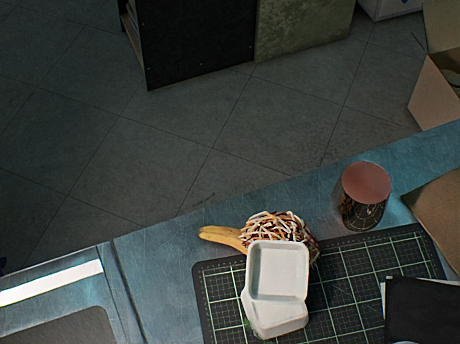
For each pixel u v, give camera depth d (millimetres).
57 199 2104
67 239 2018
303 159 2201
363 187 1103
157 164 2187
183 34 2194
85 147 2229
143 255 1052
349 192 1109
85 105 2340
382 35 2566
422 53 2510
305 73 2435
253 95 2368
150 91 2379
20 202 2097
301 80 2413
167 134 2261
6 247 1999
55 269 1035
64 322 1028
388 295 1000
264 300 926
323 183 1134
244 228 1029
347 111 2326
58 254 1987
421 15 2647
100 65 2458
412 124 2294
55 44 2530
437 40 2078
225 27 2248
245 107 2334
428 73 2115
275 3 2215
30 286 1020
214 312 991
